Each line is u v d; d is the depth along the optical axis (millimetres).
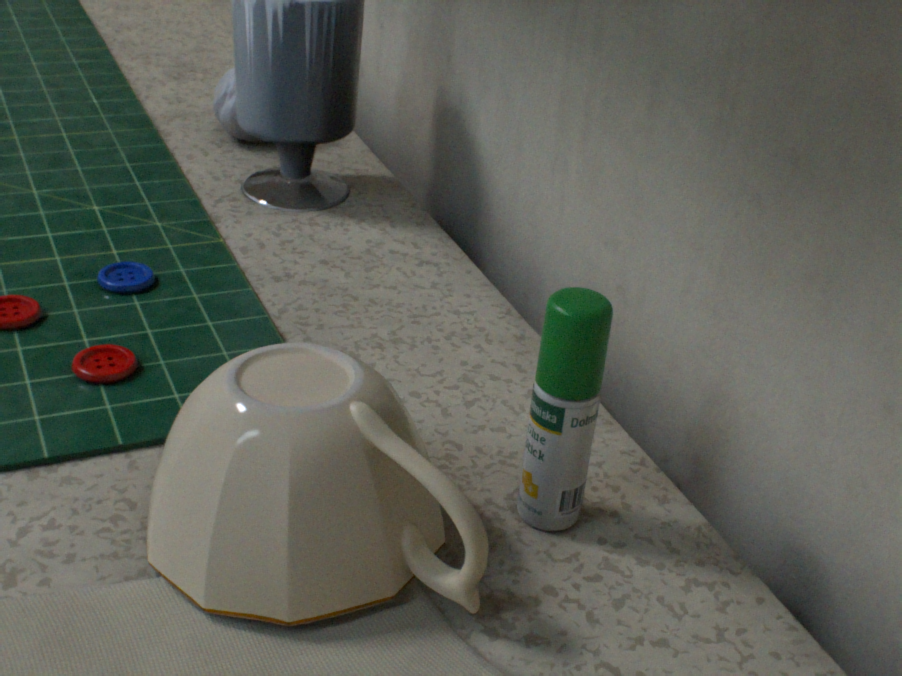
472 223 618
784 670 359
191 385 457
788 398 397
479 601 360
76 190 599
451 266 572
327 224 599
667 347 462
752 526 426
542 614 370
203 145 674
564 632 364
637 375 486
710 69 412
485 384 483
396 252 579
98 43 804
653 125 450
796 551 405
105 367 457
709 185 422
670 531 412
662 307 461
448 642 354
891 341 349
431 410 463
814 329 380
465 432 452
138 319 495
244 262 555
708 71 413
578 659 355
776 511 412
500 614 368
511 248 579
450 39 612
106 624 348
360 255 573
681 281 447
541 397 382
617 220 483
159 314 501
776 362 401
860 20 343
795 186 379
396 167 710
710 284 430
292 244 576
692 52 420
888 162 341
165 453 368
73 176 613
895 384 350
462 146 616
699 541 409
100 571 368
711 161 419
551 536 403
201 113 717
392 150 713
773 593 420
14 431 421
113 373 451
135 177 620
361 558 351
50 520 386
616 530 409
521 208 563
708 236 427
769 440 410
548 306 369
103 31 838
